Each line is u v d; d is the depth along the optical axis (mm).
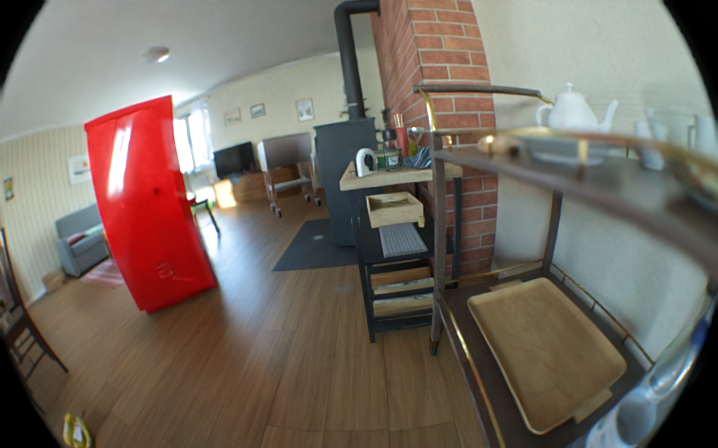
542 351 328
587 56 277
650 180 86
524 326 415
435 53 815
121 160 787
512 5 467
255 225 2602
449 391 545
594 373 200
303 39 2783
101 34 692
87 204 2146
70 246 1463
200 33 1751
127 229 858
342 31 1392
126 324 870
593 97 318
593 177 123
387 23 1235
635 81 153
